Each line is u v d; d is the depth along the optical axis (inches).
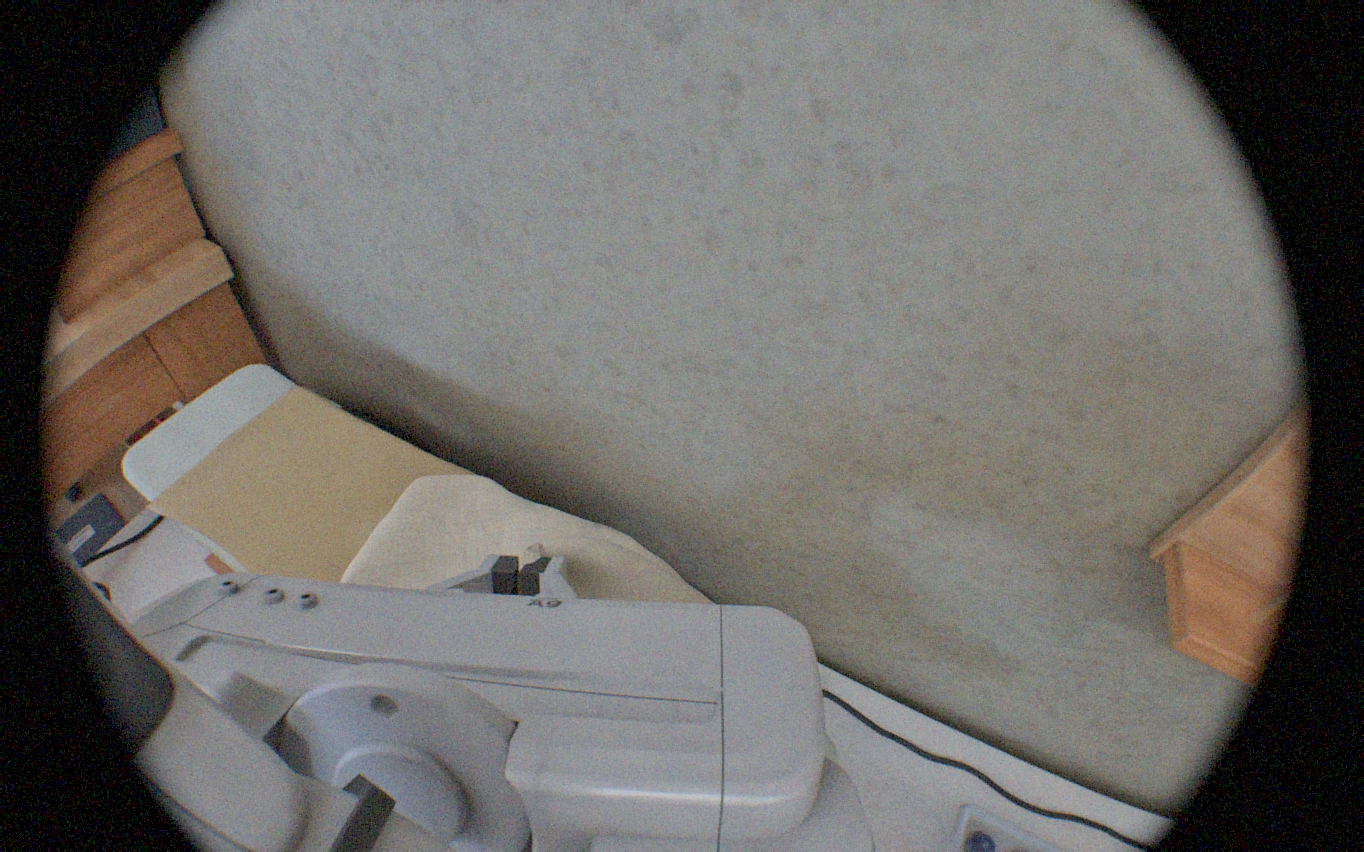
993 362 8.42
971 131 6.55
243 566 11.18
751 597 16.58
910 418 9.84
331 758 4.43
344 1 9.34
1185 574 7.62
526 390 15.00
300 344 20.33
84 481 25.57
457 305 13.96
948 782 14.10
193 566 15.63
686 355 11.40
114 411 16.28
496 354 14.56
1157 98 5.25
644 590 9.52
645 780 4.10
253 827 2.21
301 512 12.27
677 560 17.23
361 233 13.90
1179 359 6.95
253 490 12.52
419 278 13.98
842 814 4.35
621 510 16.83
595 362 12.89
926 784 14.04
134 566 15.23
